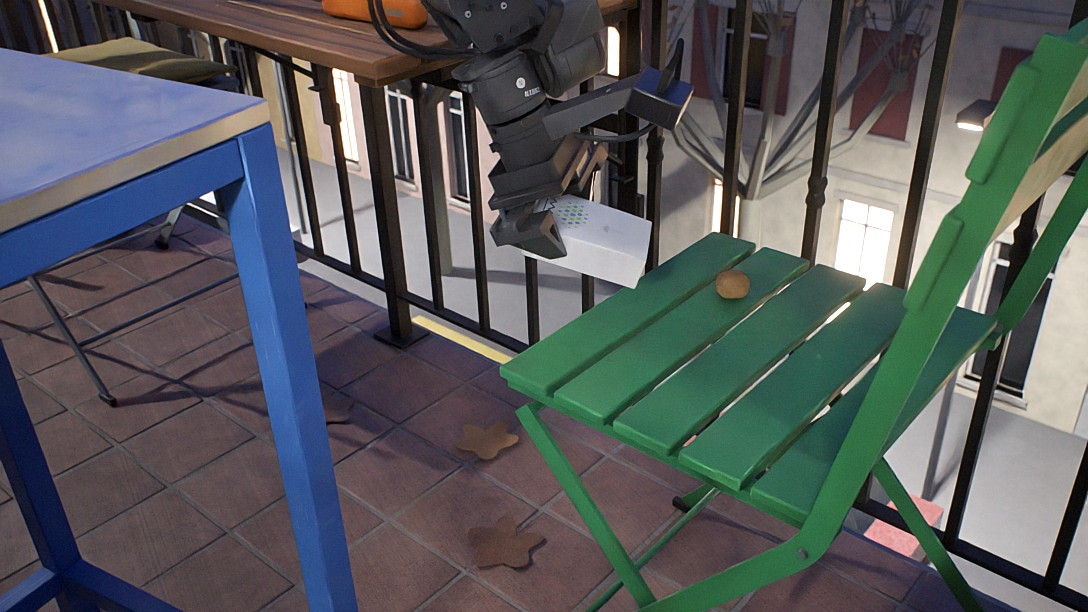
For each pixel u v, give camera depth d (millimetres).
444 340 1790
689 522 1354
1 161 547
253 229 659
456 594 1249
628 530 1343
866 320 936
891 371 585
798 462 754
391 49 794
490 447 1505
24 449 1039
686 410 815
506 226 793
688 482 1426
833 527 666
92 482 1462
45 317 1896
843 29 1007
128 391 1667
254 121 632
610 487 1421
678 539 1326
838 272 1021
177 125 595
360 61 775
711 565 1283
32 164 542
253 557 1316
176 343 1800
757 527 1343
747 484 750
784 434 784
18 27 2383
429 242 1620
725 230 1202
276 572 1290
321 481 785
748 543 1316
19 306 1937
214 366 1731
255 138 636
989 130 488
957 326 922
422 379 1676
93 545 1347
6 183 518
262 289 685
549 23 755
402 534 1347
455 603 1236
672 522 1355
